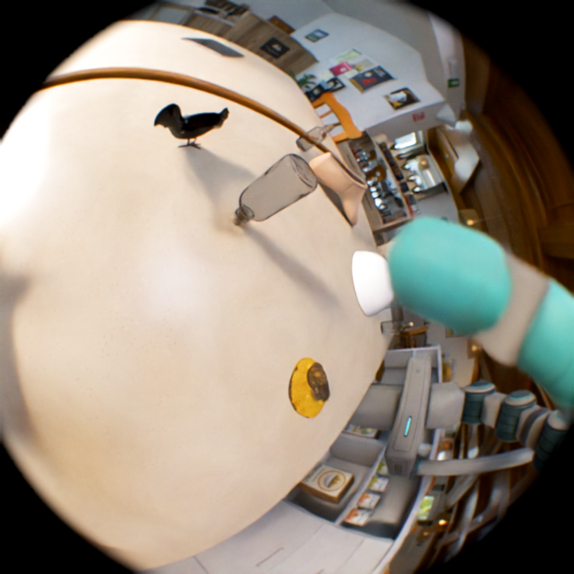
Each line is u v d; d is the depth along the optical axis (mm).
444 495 1435
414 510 263
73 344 69
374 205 1879
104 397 78
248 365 178
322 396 232
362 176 1862
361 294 392
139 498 53
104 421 70
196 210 163
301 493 881
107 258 99
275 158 276
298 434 207
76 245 78
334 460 1179
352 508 475
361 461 1014
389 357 2390
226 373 159
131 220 115
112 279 101
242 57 267
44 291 54
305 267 276
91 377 75
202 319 154
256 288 204
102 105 59
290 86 471
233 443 143
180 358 132
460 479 1273
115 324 99
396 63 772
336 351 303
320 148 458
